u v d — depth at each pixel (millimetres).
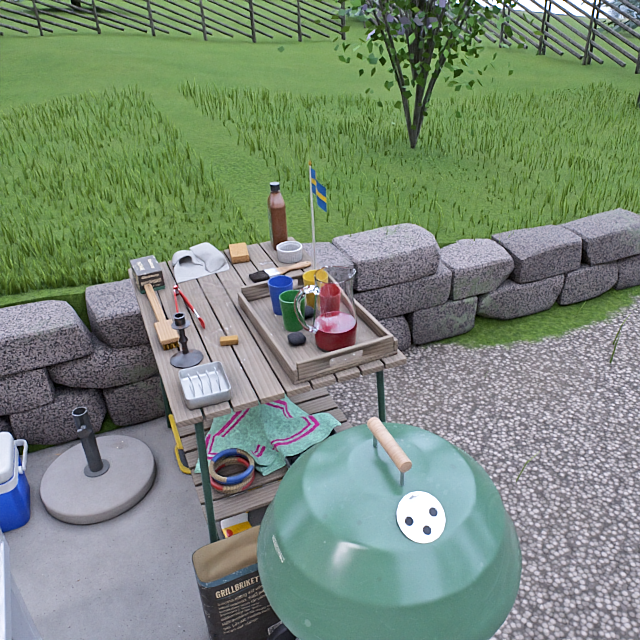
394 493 1005
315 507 1024
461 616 959
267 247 2270
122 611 1813
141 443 2352
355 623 949
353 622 949
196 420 1456
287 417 2113
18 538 2055
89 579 1910
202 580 1644
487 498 1063
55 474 2213
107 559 1971
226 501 1823
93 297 2392
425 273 2760
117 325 2297
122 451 2302
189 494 2197
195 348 1703
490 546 1005
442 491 1022
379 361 1620
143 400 2490
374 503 997
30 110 5390
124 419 2495
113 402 2443
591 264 3165
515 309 3101
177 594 1855
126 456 2278
